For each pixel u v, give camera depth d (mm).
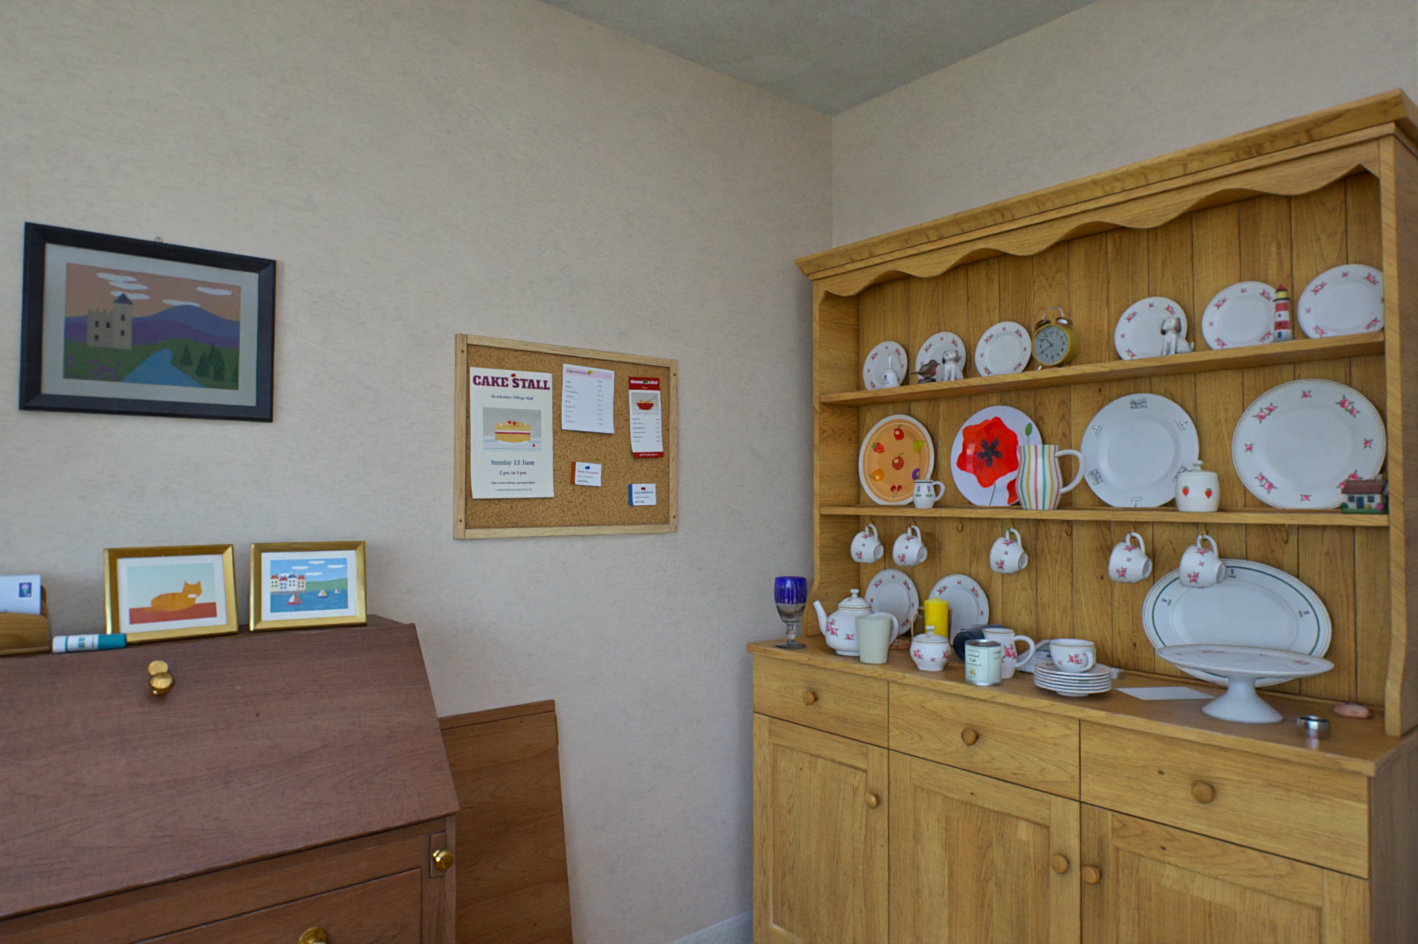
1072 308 2140
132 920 1200
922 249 2259
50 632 1510
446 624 1963
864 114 2707
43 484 1509
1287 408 1771
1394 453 1501
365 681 1532
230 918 1274
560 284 2168
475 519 2001
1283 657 1646
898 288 2548
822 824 2182
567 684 2153
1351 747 1387
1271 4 1847
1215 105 1930
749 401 2556
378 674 1552
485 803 1951
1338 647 1703
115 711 1300
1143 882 1581
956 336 2377
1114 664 2042
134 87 1607
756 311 2583
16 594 1381
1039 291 2208
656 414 2329
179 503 1639
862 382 2645
